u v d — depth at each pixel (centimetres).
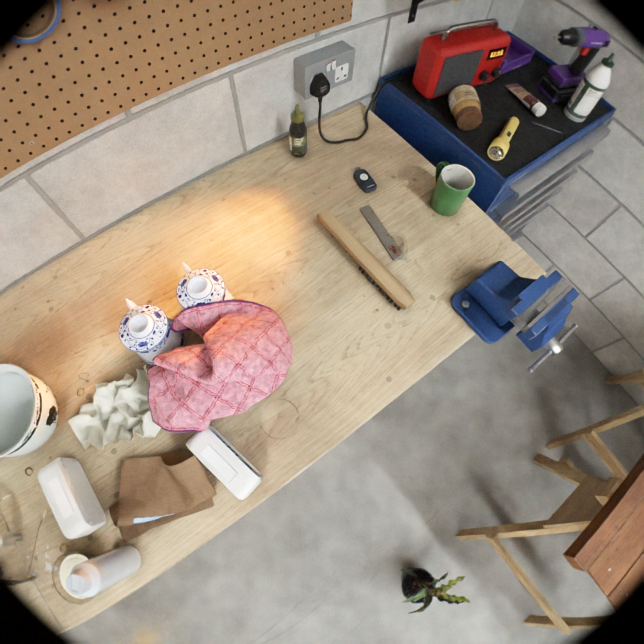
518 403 159.0
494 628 123.7
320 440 65.9
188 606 124.8
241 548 134.0
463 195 79.0
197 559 131.7
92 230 80.3
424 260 81.3
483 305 74.7
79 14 44.1
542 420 156.2
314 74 79.1
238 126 83.8
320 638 122.3
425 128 93.3
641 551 69.4
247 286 77.5
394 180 90.1
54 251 77.5
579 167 126.1
